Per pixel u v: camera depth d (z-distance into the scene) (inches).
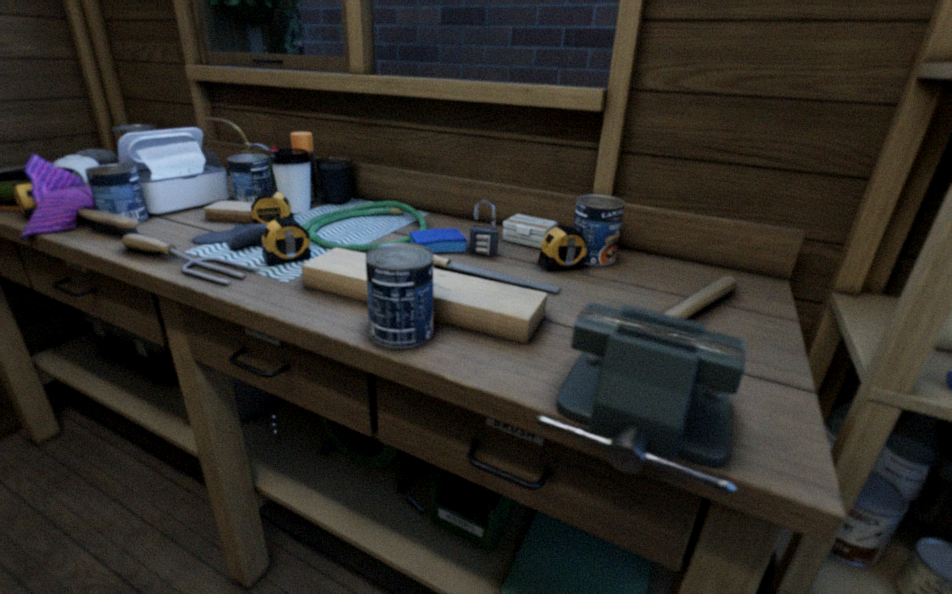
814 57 30.82
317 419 53.14
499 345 25.05
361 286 28.55
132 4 58.15
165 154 43.90
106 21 61.47
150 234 38.19
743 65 32.67
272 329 27.43
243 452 42.37
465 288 27.68
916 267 21.34
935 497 32.66
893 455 31.95
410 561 38.59
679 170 36.83
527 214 41.69
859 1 28.94
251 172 44.06
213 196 45.73
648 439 16.42
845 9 29.35
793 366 24.20
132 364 59.79
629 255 37.45
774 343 26.17
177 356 36.76
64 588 46.86
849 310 30.10
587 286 32.01
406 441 27.32
